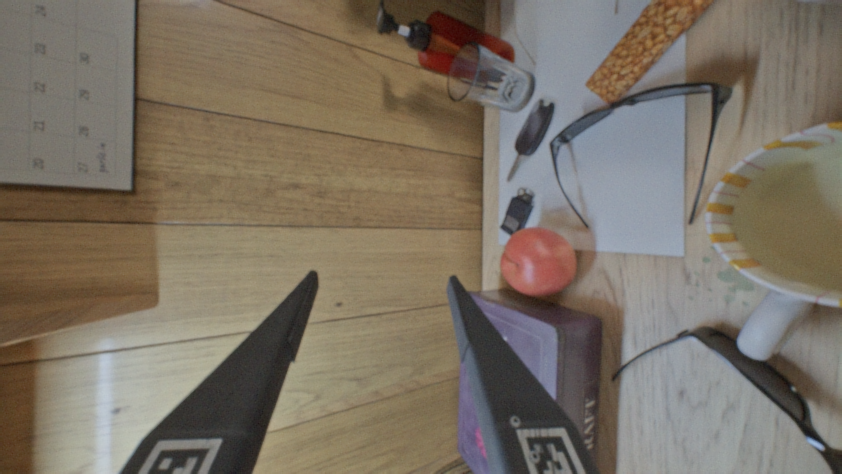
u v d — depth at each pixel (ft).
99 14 0.888
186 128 1.009
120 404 0.929
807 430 0.541
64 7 0.852
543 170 1.184
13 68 0.805
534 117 1.185
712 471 0.718
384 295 1.373
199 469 0.249
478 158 1.666
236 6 1.083
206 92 1.037
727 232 0.592
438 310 1.523
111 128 0.901
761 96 0.652
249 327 1.103
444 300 1.541
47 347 0.852
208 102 1.040
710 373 0.724
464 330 0.429
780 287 0.483
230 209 1.072
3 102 0.797
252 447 0.286
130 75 0.922
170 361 0.989
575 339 0.883
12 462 0.821
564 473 0.276
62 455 0.868
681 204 0.776
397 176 1.405
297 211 1.185
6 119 0.799
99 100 0.888
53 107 0.842
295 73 1.181
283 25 1.159
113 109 0.903
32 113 0.822
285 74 1.162
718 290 0.712
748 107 0.670
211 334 1.045
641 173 0.863
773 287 0.488
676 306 0.787
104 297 0.885
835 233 0.551
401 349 1.418
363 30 1.320
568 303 1.080
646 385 0.849
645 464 0.849
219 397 0.304
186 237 1.010
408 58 1.433
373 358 1.347
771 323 0.503
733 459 0.686
